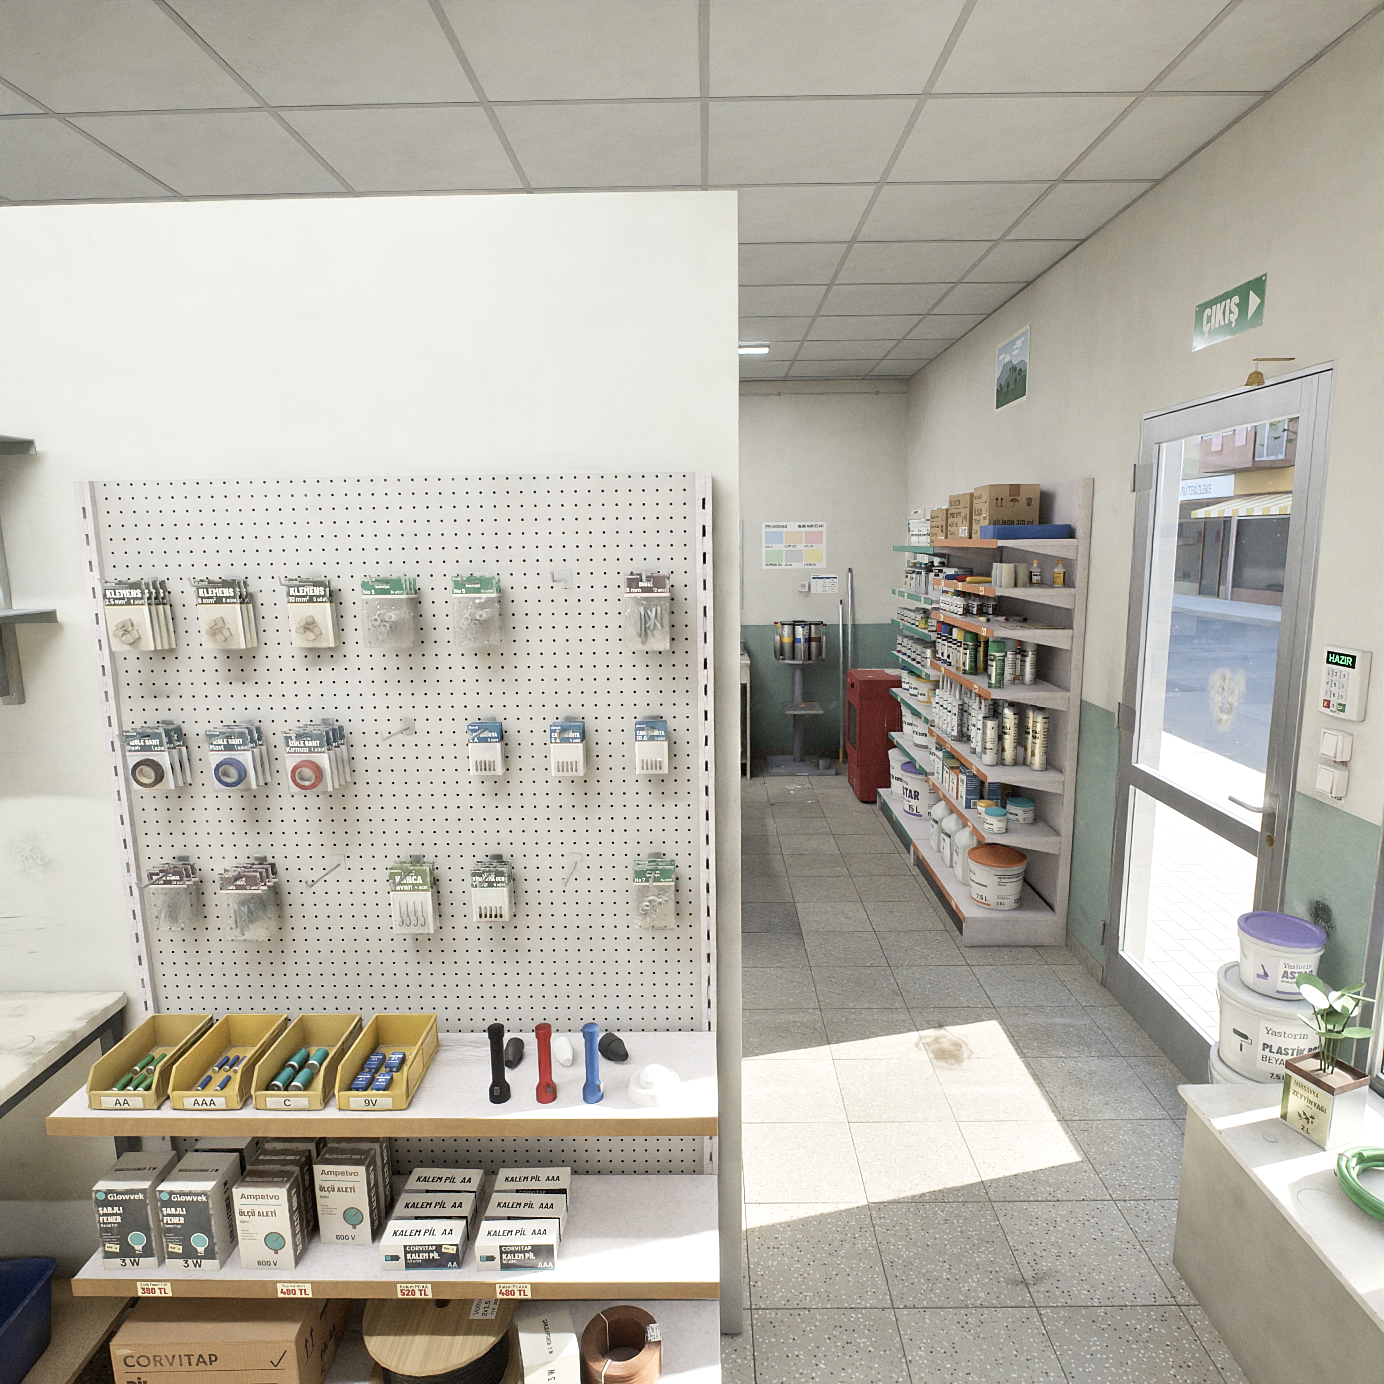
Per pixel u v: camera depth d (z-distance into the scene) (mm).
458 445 1658
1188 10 1985
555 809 1737
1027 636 3626
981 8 1976
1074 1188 2400
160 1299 1677
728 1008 1841
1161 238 2964
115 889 1810
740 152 2712
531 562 1658
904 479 6772
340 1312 1808
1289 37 2093
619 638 1680
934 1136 2621
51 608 1715
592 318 1618
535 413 1647
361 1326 1842
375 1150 1689
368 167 2780
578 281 1608
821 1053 3055
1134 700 3201
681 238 1594
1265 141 2403
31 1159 1916
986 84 2313
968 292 4307
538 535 1649
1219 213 2627
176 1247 1603
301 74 2218
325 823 1746
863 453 6743
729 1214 1922
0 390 1648
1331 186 2152
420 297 1615
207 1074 1651
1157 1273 2116
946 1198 2373
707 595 1650
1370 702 2051
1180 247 2847
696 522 1628
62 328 1629
